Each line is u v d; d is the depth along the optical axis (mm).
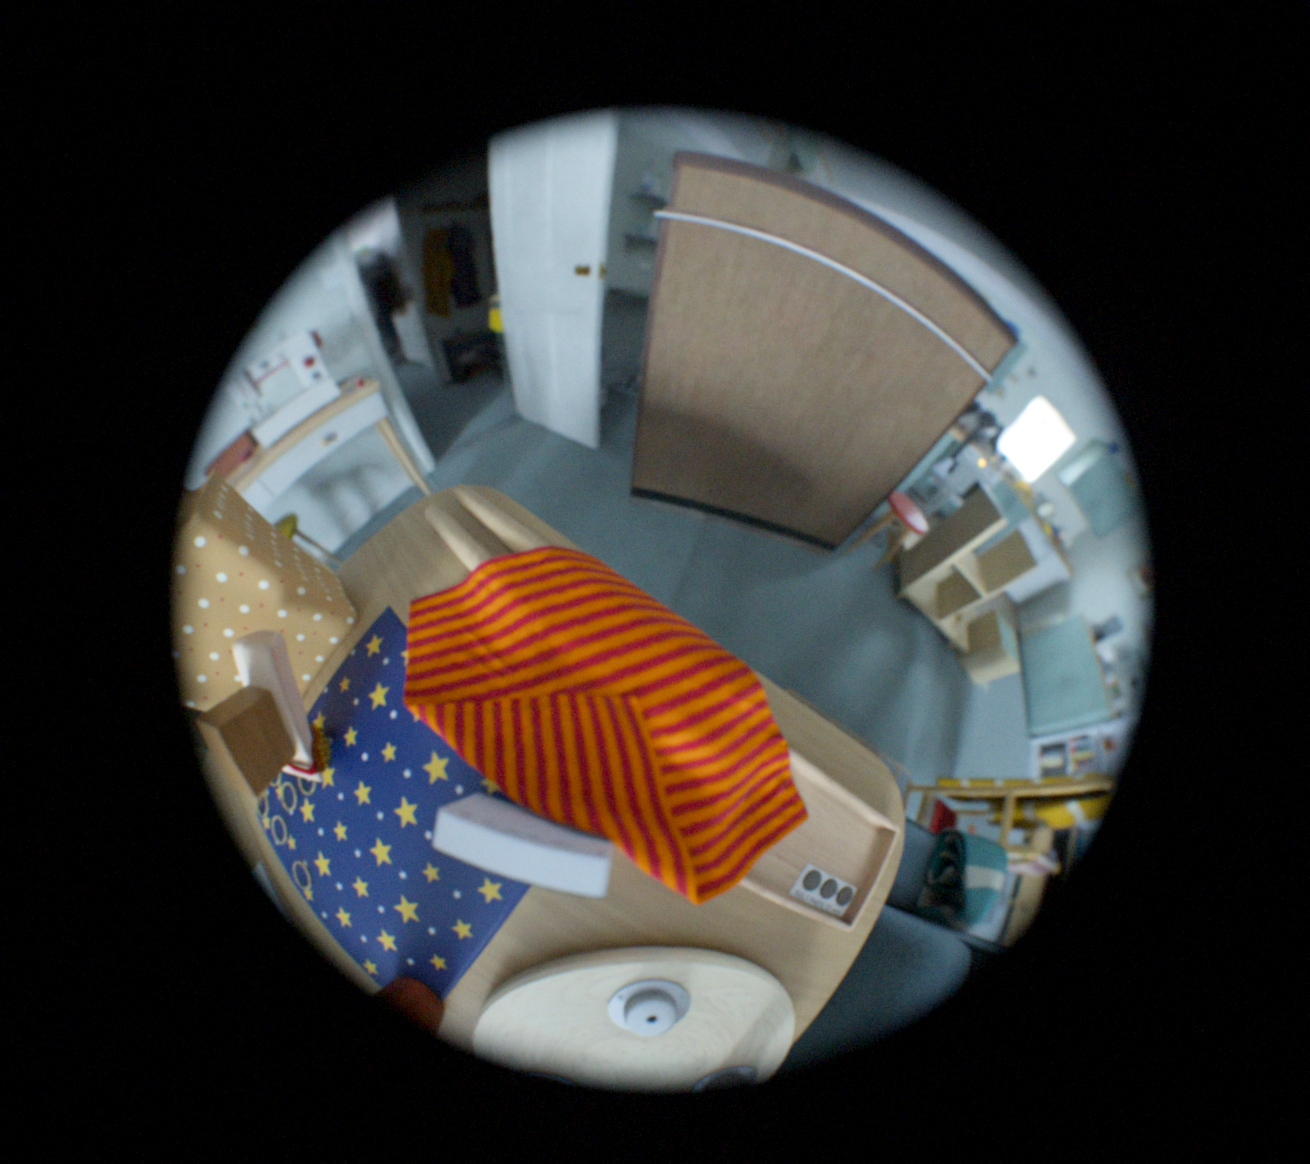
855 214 201
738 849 162
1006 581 781
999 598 1831
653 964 100
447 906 105
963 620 1262
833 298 423
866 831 178
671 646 213
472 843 103
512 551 258
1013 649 952
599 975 90
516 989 69
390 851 113
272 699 79
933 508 1845
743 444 948
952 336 352
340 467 768
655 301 540
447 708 179
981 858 190
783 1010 71
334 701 155
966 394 469
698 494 1221
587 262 630
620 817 160
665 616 242
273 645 85
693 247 388
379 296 1431
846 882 152
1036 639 1293
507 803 160
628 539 1231
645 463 1111
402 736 165
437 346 1604
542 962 98
